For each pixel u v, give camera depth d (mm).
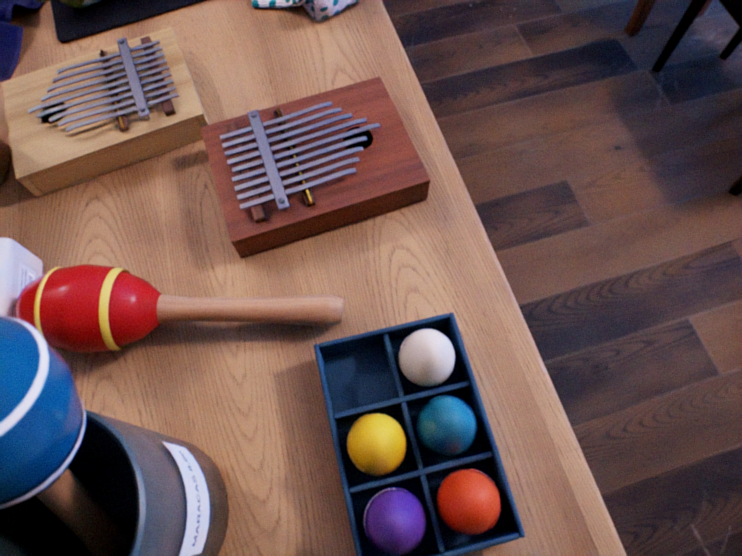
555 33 1724
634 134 1545
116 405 408
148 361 422
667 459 1165
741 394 1221
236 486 382
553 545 361
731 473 1149
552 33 1724
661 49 1688
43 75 510
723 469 1153
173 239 469
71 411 215
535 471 382
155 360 422
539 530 365
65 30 579
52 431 203
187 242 467
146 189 492
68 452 220
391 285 446
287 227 438
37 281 382
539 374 412
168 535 263
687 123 1559
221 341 428
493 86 1631
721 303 1318
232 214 439
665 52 1575
